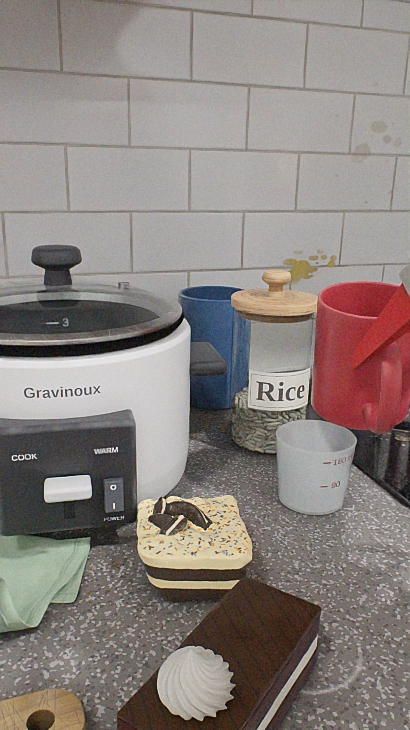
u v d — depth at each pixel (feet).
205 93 2.397
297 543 1.568
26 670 1.157
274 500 1.769
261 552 1.528
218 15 2.323
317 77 2.524
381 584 1.420
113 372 1.427
